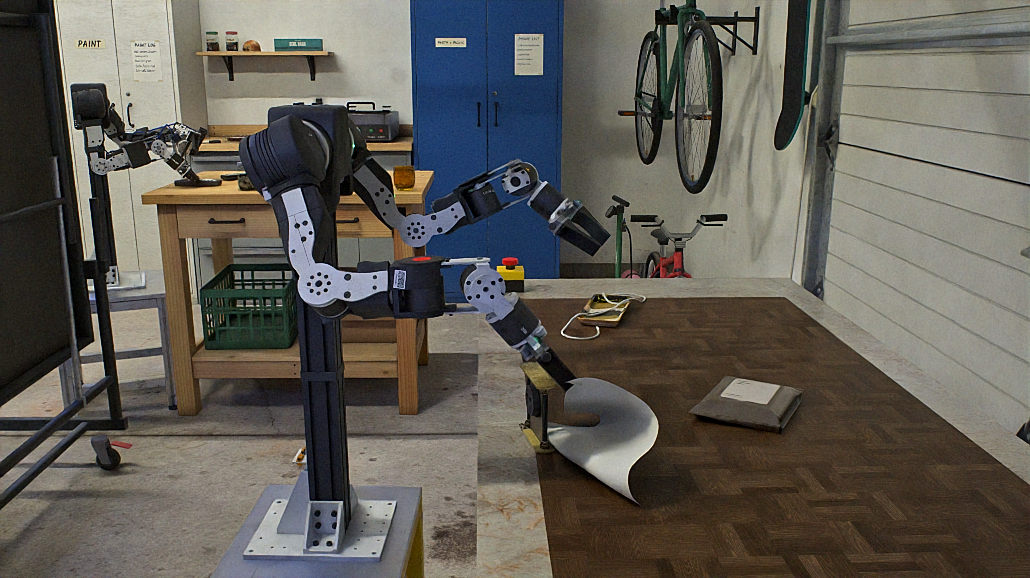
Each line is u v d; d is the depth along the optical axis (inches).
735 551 39.85
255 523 63.74
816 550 39.91
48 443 120.91
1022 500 44.43
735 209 160.94
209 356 128.85
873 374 62.88
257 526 63.33
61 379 125.50
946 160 81.48
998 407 73.14
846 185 104.78
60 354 102.40
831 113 110.13
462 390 141.60
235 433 124.68
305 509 61.01
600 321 73.86
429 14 177.22
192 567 91.15
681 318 76.84
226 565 58.32
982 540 40.66
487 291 45.78
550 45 179.38
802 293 85.89
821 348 68.70
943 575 37.86
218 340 131.56
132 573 89.94
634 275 201.10
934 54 83.73
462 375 148.46
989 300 74.69
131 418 129.76
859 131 100.92
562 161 203.38
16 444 120.50
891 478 46.91
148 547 94.87
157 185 184.77
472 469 113.86
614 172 204.34
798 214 116.14
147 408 133.60
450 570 90.94
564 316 77.37
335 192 53.52
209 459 116.37
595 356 66.74
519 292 86.01
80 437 122.97
